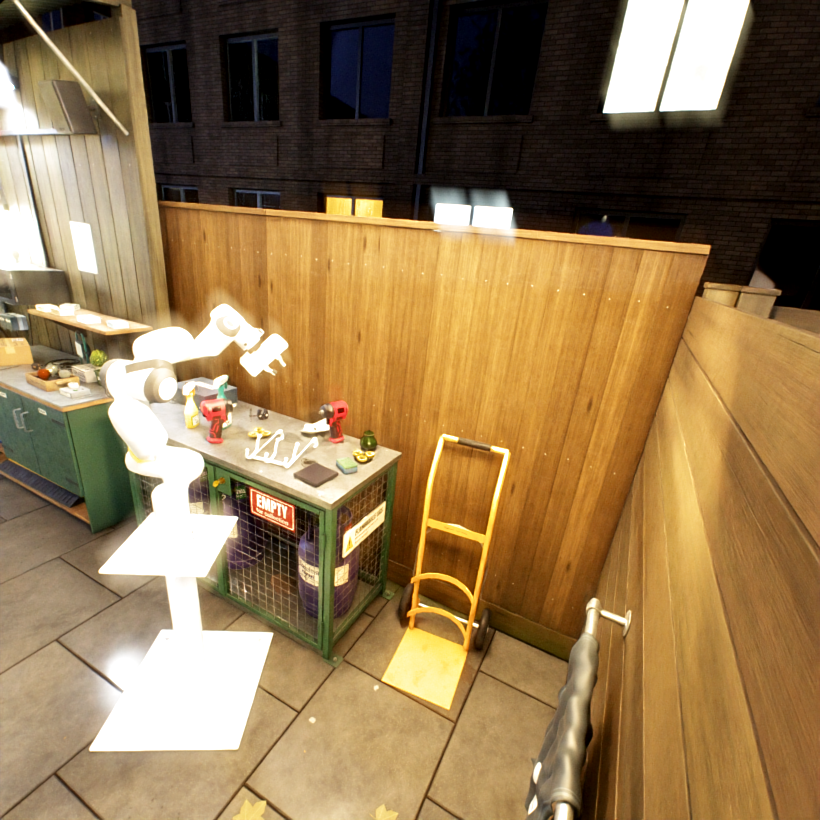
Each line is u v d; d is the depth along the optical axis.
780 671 0.337
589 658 0.871
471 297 1.858
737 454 0.580
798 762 0.287
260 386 2.591
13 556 2.445
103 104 2.149
